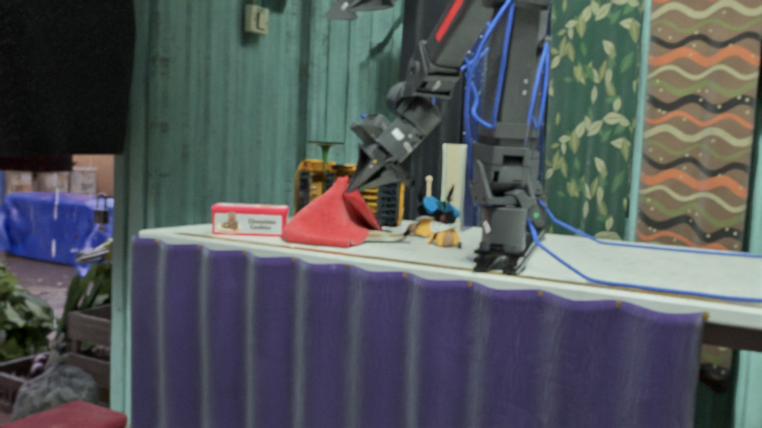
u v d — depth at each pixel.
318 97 2.218
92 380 2.161
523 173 0.965
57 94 1.549
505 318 0.875
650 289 0.841
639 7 1.535
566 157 1.608
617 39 1.542
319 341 1.015
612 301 0.826
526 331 0.878
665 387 0.786
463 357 0.927
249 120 2.017
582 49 1.586
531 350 0.880
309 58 2.214
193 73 1.806
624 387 0.824
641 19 1.570
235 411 1.128
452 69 1.112
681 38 1.494
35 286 4.629
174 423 1.172
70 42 1.565
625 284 0.857
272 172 2.145
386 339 0.969
